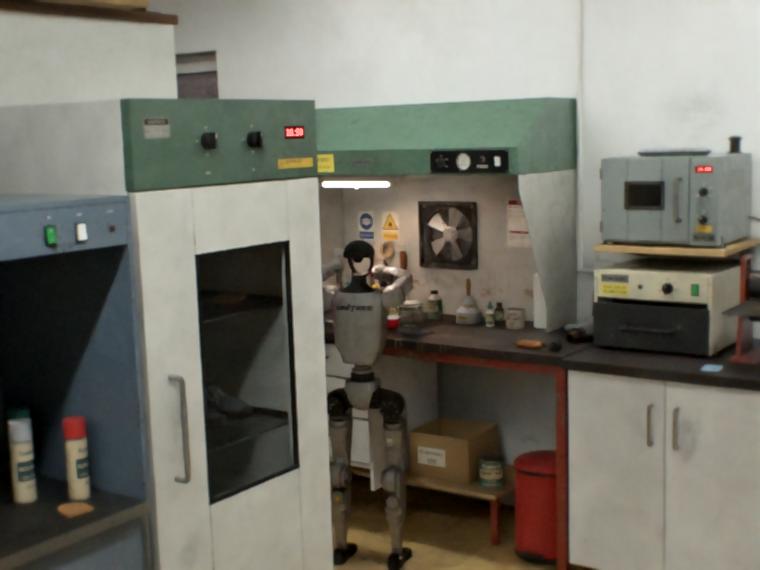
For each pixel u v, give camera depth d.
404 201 4.981
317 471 3.136
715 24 4.117
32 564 2.284
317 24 5.224
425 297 4.986
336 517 4.341
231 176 2.768
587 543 3.985
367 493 5.204
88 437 2.599
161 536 2.639
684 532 3.755
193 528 2.729
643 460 3.808
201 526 2.753
